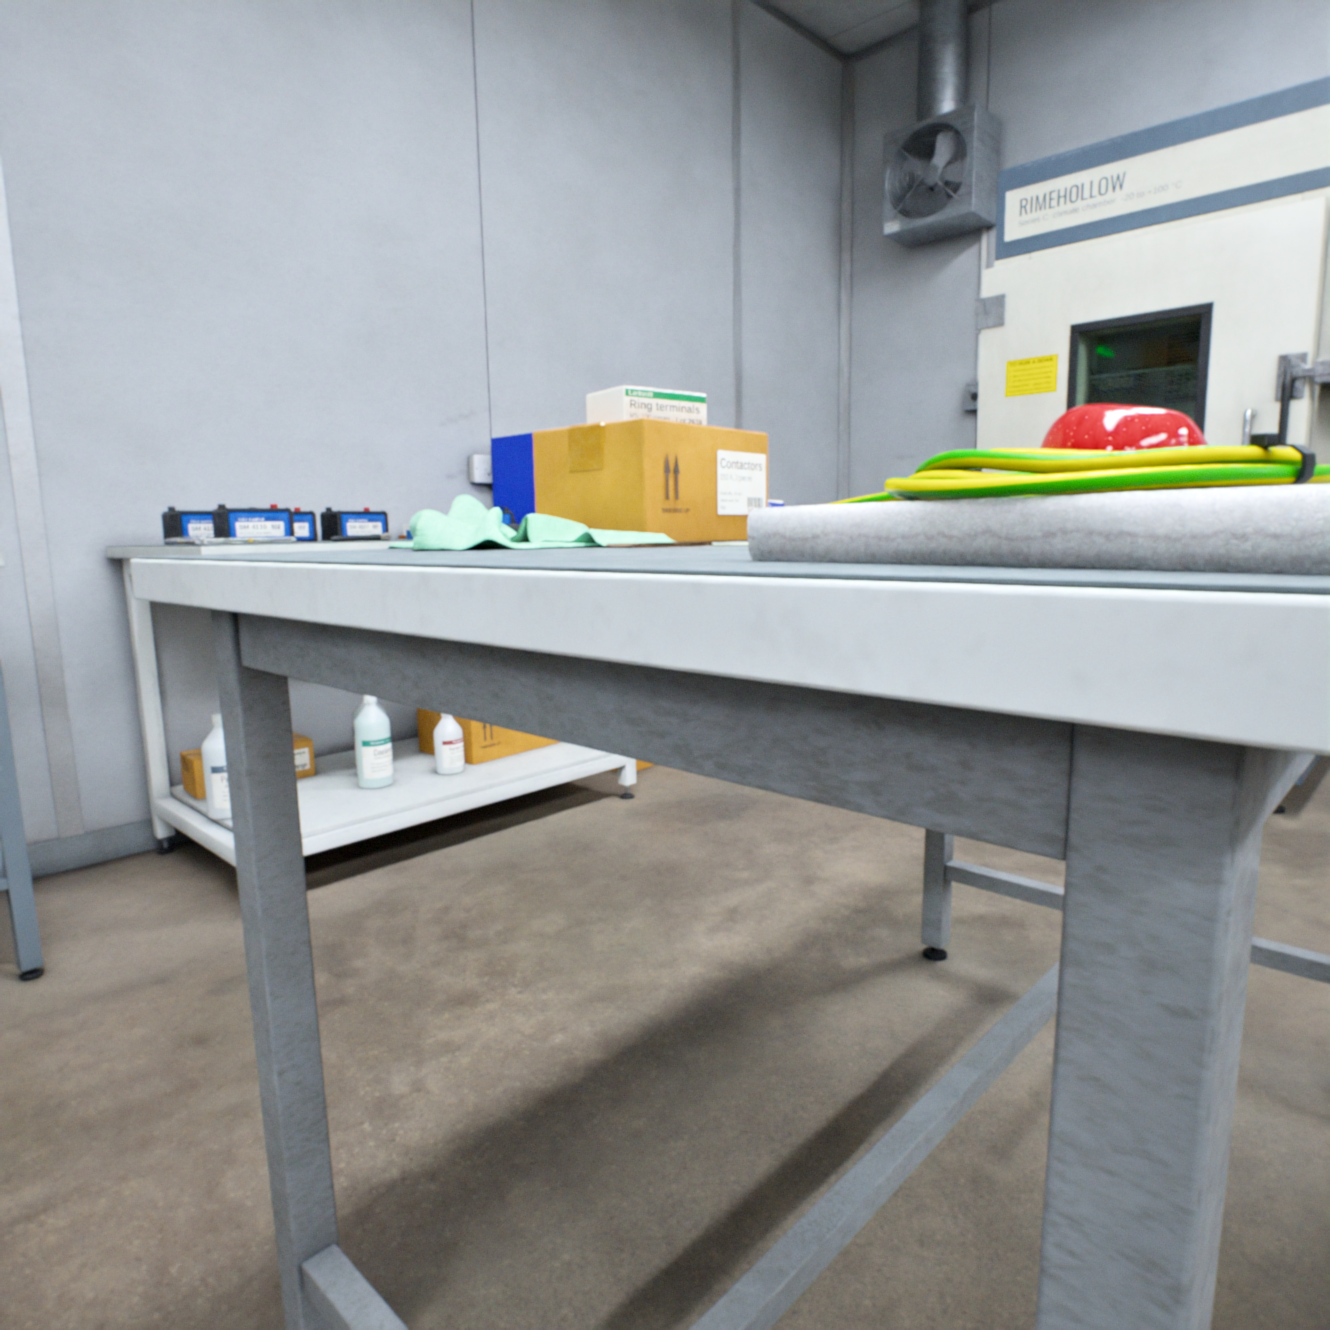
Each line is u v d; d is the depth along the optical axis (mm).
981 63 3692
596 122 3068
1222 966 216
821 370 4200
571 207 3026
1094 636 188
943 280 3928
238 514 1888
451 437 2773
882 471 4257
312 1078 718
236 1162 1112
